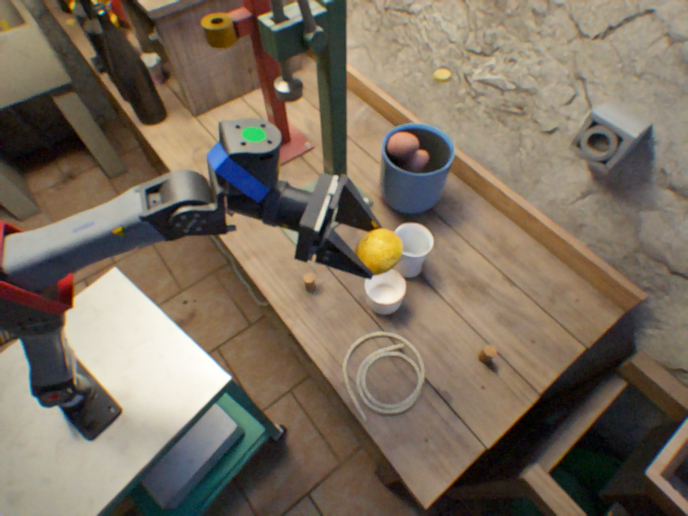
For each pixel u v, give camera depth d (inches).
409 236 33.99
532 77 30.40
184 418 30.69
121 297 35.96
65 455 29.31
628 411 41.58
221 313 69.30
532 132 33.01
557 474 50.23
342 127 31.53
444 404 29.38
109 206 18.25
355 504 54.78
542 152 33.27
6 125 82.63
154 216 17.66
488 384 30.16
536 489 29.01
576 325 32.67
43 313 19.46
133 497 48.13
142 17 45.76
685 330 31.30
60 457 29.24
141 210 17.66
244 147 16.76
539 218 35.35
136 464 29.03
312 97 47.43
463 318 33.00
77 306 35.47
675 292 30.54
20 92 63.21
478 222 38.03
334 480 56.26
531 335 32.20
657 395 33.67
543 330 32.42
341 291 34.13
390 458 27.51
